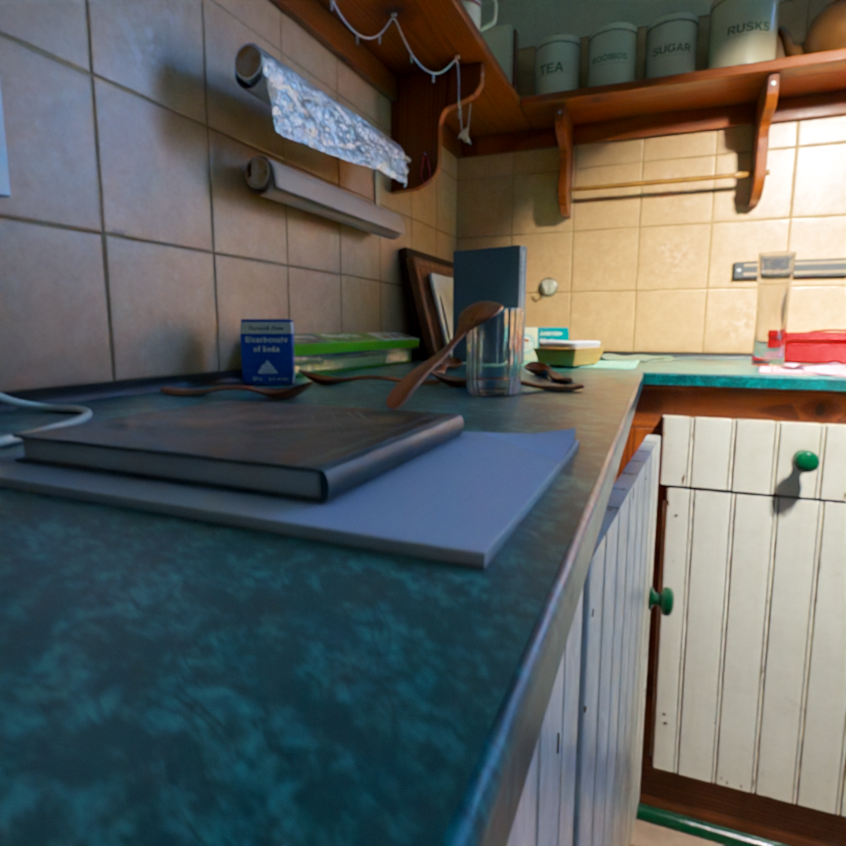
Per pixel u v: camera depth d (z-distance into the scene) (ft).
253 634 0.479
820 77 4.144
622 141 5.029
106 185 2.108
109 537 0.700
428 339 4.388
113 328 2.166
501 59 4.919
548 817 0.953
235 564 0.621
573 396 2.175
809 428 3.152
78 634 0.478
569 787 1.245
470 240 5.643
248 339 2.554
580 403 1.971
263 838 0.287
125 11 2.142
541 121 5.025
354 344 3.410
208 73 2.540
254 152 2.850
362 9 3.266
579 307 5.341
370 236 4.025
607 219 5.155
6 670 0.427
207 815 0.300
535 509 0.812
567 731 1.151
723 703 3.504
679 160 4.885
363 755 0.343
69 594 0.550
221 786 0.320
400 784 0.321
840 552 3.172
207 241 2.589
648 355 5.129
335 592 0.555
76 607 0.524
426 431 1.088
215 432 1.042
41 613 0.513
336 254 3.619
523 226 5.436
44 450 1.004
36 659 0.442
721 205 4.812
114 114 2.123
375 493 0.832
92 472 0.950
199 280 2.557
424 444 1.069
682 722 3.609
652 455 2.729
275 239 3.041
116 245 2.159
